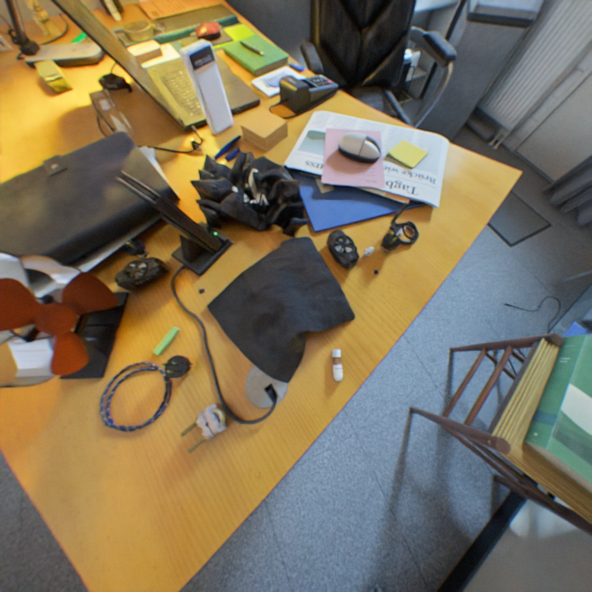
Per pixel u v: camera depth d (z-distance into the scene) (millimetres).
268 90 588
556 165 1424
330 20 840
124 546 244
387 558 763
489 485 842
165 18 746
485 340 1060
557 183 1352
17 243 321
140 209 357
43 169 386
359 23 878
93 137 526
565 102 1287
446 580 738
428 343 1055
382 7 862
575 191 1266
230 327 335
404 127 539
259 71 625
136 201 354
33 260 254
